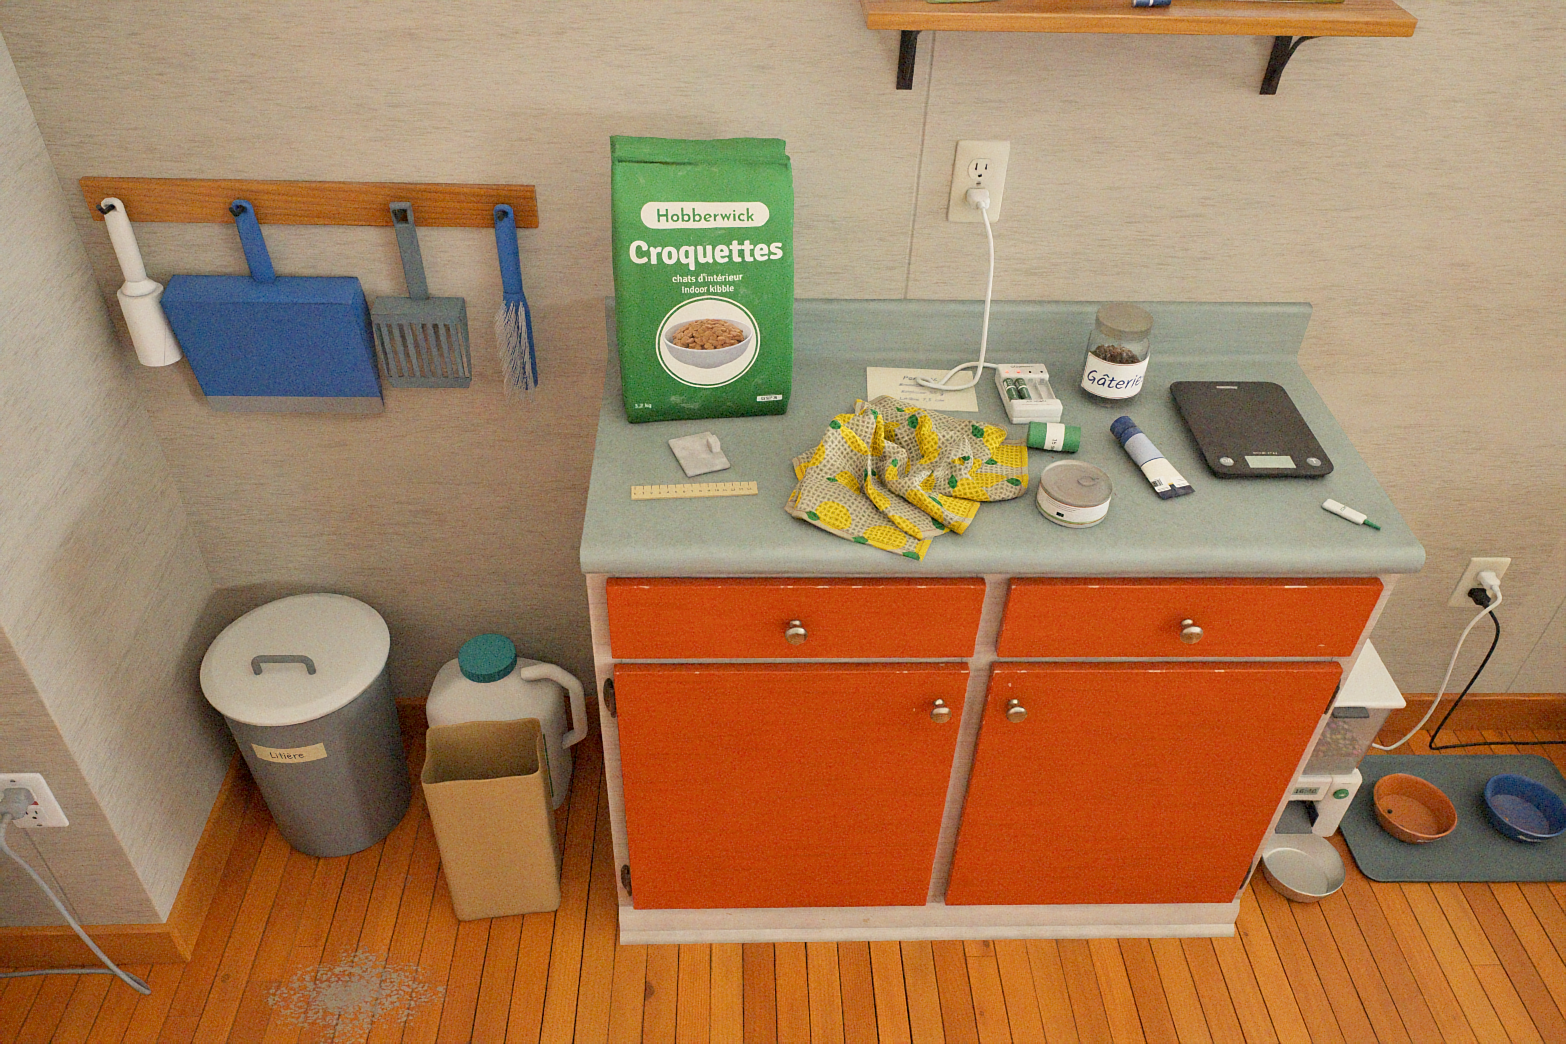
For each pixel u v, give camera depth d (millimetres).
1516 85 1519
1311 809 2066
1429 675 2232
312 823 1953
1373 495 1506
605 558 1383
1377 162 1578
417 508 1897
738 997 1857
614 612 1450
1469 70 1504
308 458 1828
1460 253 1668
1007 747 1640
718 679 1533
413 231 1559
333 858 2026
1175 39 1466
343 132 1506
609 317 1666
